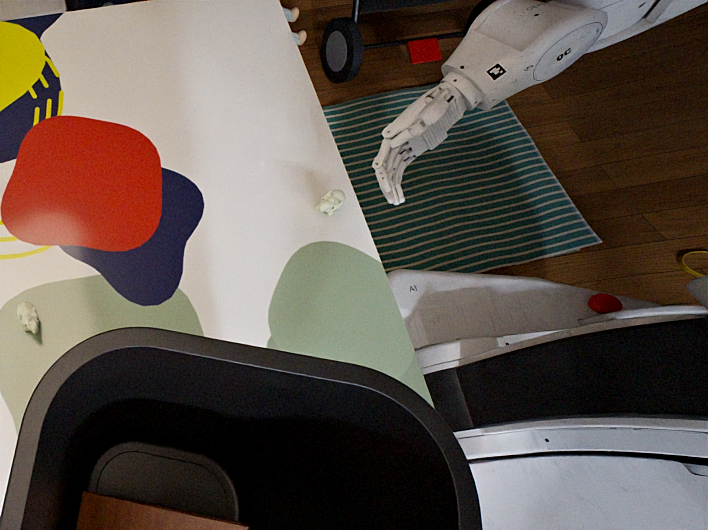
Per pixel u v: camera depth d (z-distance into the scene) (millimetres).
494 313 1062
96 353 331
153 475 654
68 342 722
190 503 643
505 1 655
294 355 328
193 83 871
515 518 930
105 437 634
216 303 737
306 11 1846
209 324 727
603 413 745
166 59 890
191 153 824
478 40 663
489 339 958
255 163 815
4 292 750
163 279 751
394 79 1735
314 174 806
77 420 438
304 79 869
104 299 743
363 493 392
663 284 1469
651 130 1640
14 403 695
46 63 893
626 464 962
